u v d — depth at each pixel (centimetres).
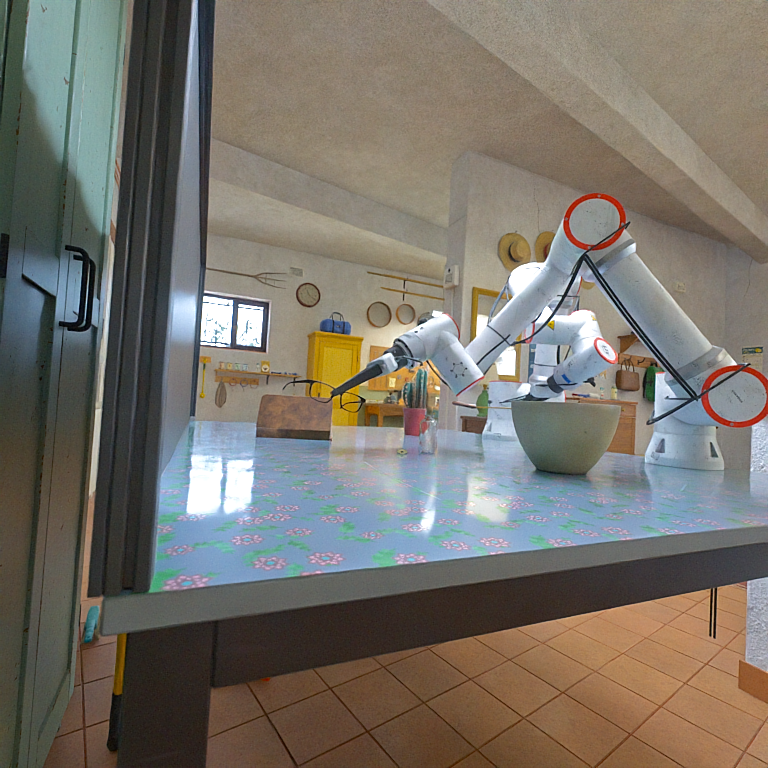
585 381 109.8
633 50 258.5
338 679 132.2
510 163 391.9
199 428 126.4
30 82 57.3
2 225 54.0
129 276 20.5
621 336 448.8
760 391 77.4
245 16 256.2
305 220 539.9
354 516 36.9
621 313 81.5
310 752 104.0
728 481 73.6
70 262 80.5
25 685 72.4
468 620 29.3
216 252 601.6
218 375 601.6
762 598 135.3
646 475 75.5
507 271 391.0
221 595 22.0
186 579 22.4
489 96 310.1
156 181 21.3
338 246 622.9
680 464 91.4
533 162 388.3
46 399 73.5
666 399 92.6
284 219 540.4
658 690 135.6
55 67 68.2
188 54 21.6
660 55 260.9
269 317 636.9
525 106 318.2
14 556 65.8
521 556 30.0
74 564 103.7
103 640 145.8
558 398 149.5
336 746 106.4
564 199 422.1
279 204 422.1
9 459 61.3
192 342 131.5
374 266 703.4
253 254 622.9
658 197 436.9
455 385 95.3
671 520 42.0
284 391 640.7
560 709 124.2
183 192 52.3
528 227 402.0
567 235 85.4
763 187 398.3
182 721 22.1
